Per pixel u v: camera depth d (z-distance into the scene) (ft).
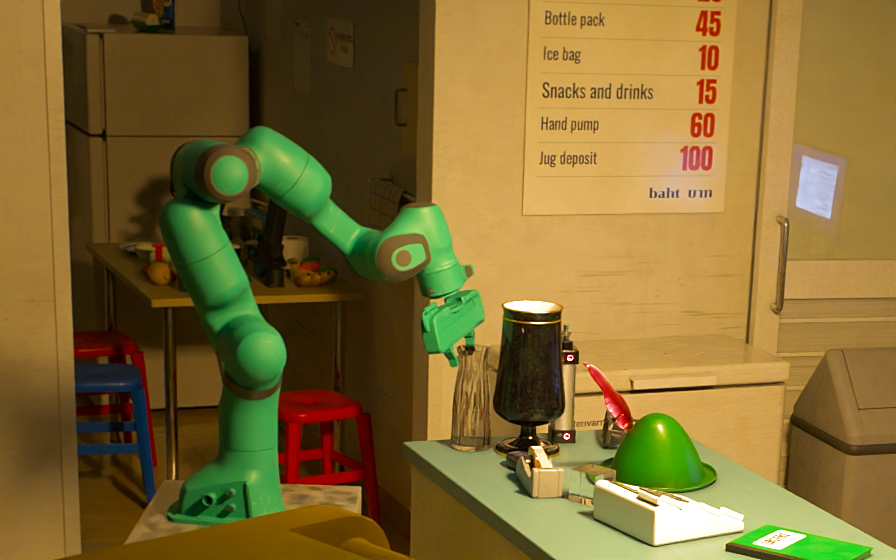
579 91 17.317
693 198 18.119
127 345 22.241
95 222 23.818
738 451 17.288
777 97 17.686
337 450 21.494
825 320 18.580
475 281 17.487
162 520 12.096
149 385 24.713
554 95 17.228
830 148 18.626
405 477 20.467
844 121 18.031
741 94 18.052
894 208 19.136
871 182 18.934
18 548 16.454
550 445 12.827
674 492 12.071
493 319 17.673
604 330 18.186
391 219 19.222
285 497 12.703
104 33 23.202
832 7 17.669
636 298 18.227
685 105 17.797
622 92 17.495
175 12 24.380
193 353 24.830
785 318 18.446
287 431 19.642
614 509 11.265
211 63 23.834
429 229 12.289
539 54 17.053
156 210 24.088
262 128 11.640
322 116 22.005
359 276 12.547
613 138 17.593
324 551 6.452
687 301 18.467
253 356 11.584
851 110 18.020
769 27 17.966
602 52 17.298
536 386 12.506
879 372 17.401
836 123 18.572
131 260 22.046
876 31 18.455
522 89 17.128
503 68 16.996
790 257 18.300
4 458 16.176
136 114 23.638
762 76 18.088
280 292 20.674
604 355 17.083
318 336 22.921
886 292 18.665
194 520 12.044
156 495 12.597
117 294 24.195
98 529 20.360
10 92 15.331
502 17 16.853
